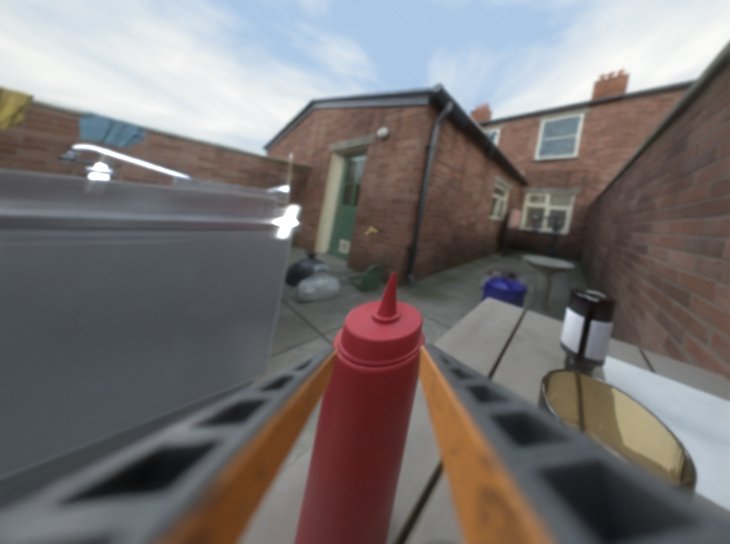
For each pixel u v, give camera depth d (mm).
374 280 1807
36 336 397
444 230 2547
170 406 535
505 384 235
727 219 503
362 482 92
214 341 579
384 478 98
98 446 463
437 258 2511
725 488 156
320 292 1525
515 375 250
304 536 96
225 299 584
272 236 644
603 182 4635
